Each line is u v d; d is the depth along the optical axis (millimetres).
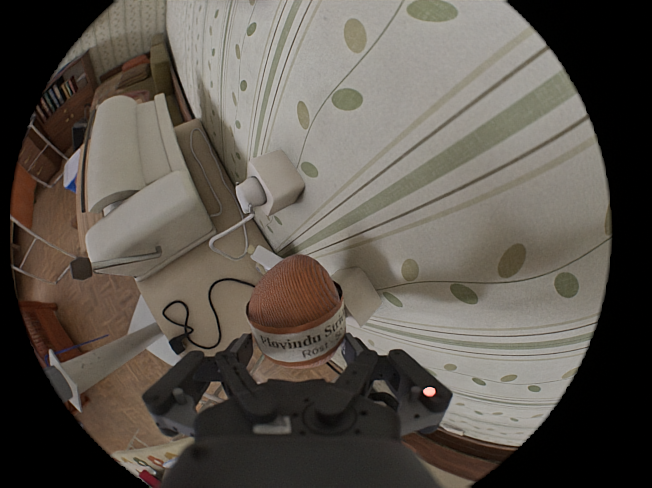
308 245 283
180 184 228
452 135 64
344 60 80
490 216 64
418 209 105
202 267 406
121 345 307
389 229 136
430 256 113
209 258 420
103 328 507
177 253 354
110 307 596
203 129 503
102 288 598
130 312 672
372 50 64
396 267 149
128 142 202
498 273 68
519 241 51
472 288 89
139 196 193
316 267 125
